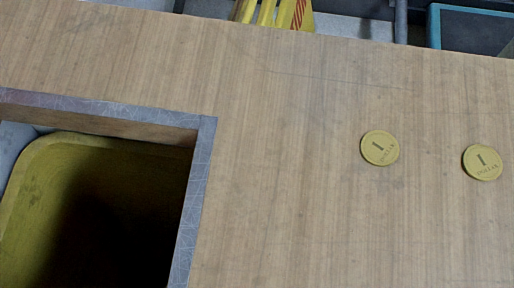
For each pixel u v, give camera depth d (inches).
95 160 22.09
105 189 25.37
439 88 13.80
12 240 19.80
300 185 12.44
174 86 13.46
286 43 14.20
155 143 20.93
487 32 49.09
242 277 11.45
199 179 12.33
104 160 21.95
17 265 20.43
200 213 11.98
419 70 14.02
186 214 11.95
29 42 13.84
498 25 49.50
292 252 11.74
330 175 12.59
